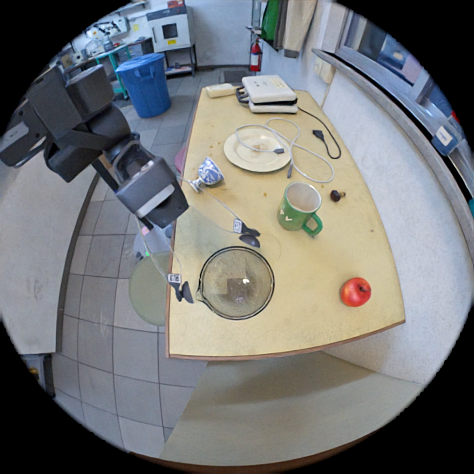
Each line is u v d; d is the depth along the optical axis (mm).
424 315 248
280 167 473
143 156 184
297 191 384
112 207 1321
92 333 893
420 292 274
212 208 435
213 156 515
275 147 528
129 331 927
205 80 2434
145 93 1583
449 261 204
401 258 349
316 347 298
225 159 509
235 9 1680
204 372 577
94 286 1038
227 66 2763
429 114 253
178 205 221
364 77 375
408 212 325
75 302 974
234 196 450
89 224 1252
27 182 678
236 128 554
